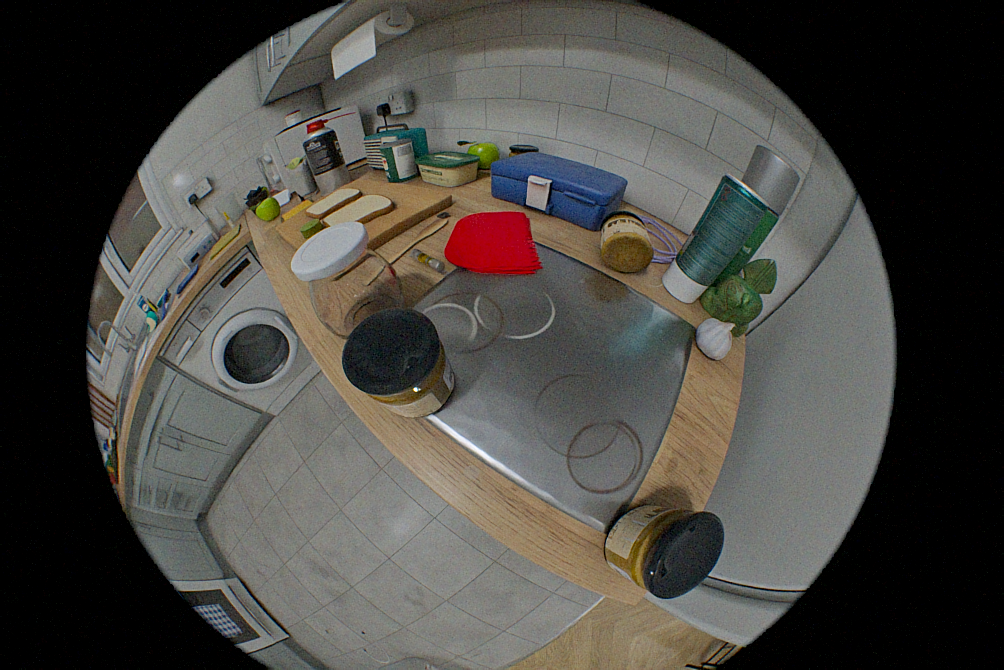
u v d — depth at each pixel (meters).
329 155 0.374
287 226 0.357
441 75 0.306
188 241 0.346
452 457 0.179
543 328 0.238
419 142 0.422
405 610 0.590
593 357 0.222
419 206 0.333
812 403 0.109
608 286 0.269
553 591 0.664
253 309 0.678
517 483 0.169
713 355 0.202
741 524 0.124
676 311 0.253
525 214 0.351
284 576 0.558
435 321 0.243
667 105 0.166
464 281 0.271
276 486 0.851
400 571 0.712
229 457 0.754
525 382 0.210
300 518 0.785
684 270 0.229
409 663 0.319
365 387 0.130
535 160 0.331
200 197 0.348
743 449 0.212
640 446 0.178
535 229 0.327
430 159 0.394
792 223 0.148
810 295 0.151
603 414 0.195
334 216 0.320
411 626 0.533
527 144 0.421
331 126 0.438
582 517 0.152
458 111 0.410
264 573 0.519
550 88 0.259
